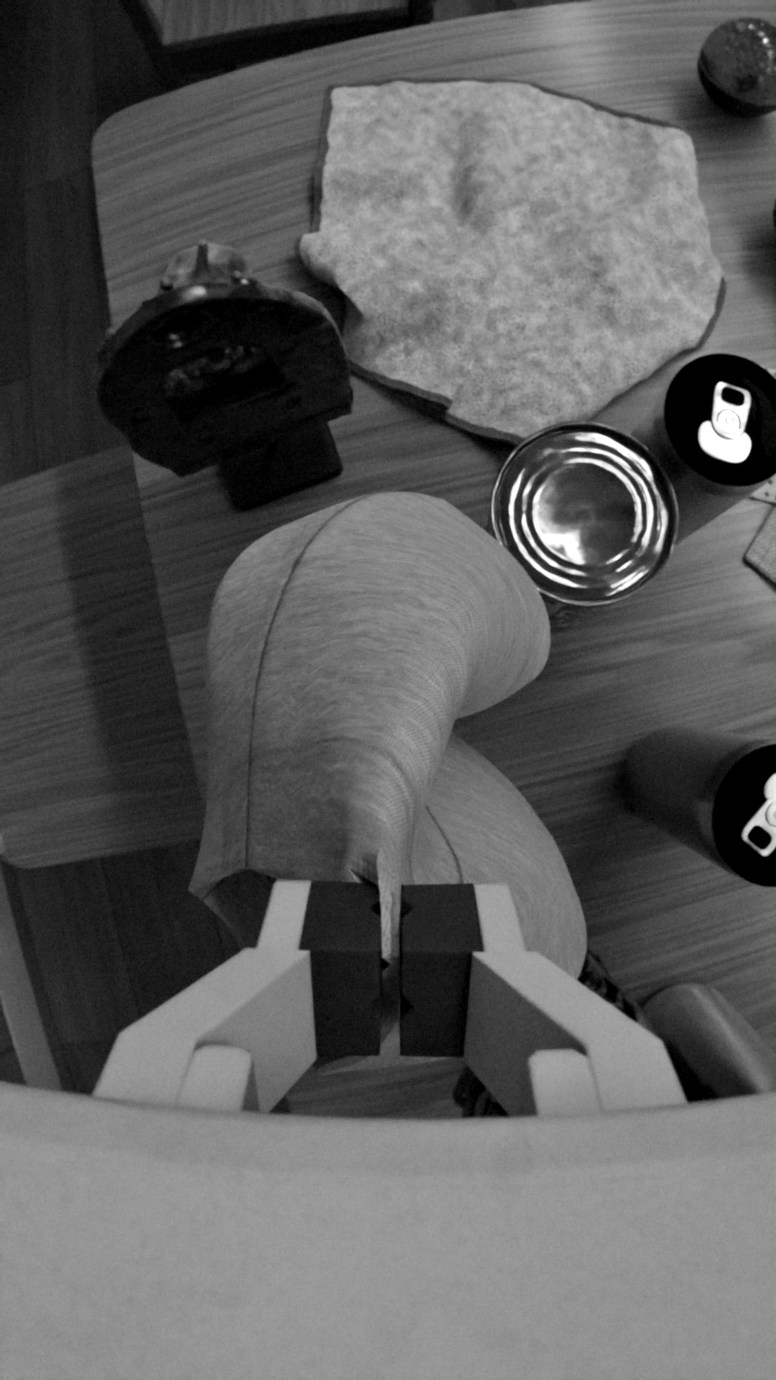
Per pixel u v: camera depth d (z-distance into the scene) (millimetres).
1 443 1201
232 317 228
